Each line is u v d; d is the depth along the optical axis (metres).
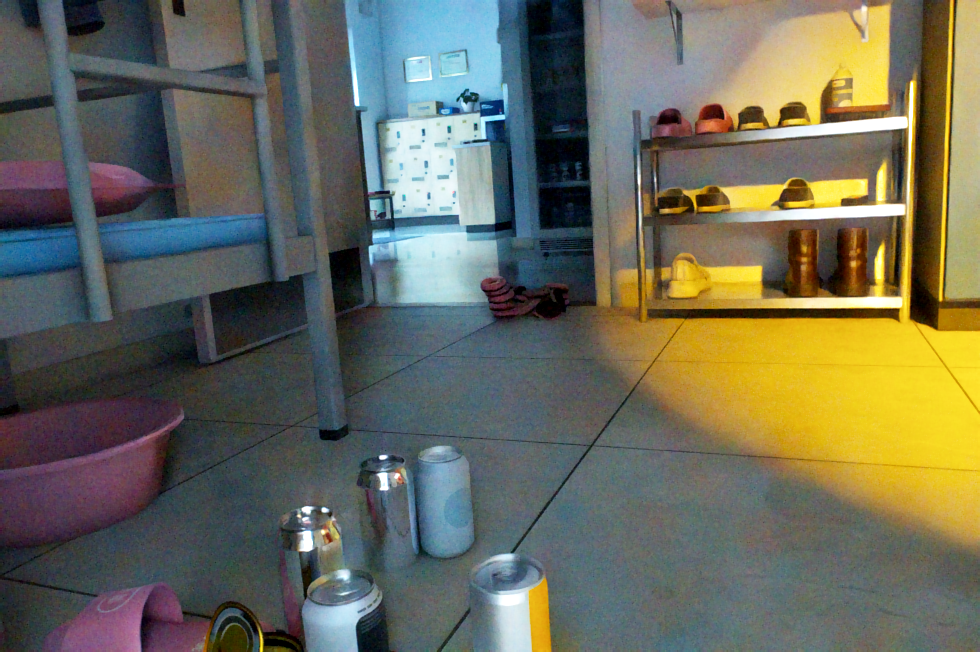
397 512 0.860
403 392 1.676
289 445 1.367
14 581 0.925
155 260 0.987
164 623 0.774
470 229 7.519
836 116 2.035
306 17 2.575
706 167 2.413
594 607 0.780
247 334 2.248
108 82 2.013
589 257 4.323
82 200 0.857
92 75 0.873
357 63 9.484
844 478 1.055
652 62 2.414
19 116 1.783
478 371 1.820
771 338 1.950
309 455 1.306
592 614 0.768
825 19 2.212
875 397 1.405
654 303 2.258
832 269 2.333
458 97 9.510
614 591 0.808
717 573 0.829
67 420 1.265
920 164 2.154
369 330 2.478
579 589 0.817
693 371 1.680
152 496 1.133
